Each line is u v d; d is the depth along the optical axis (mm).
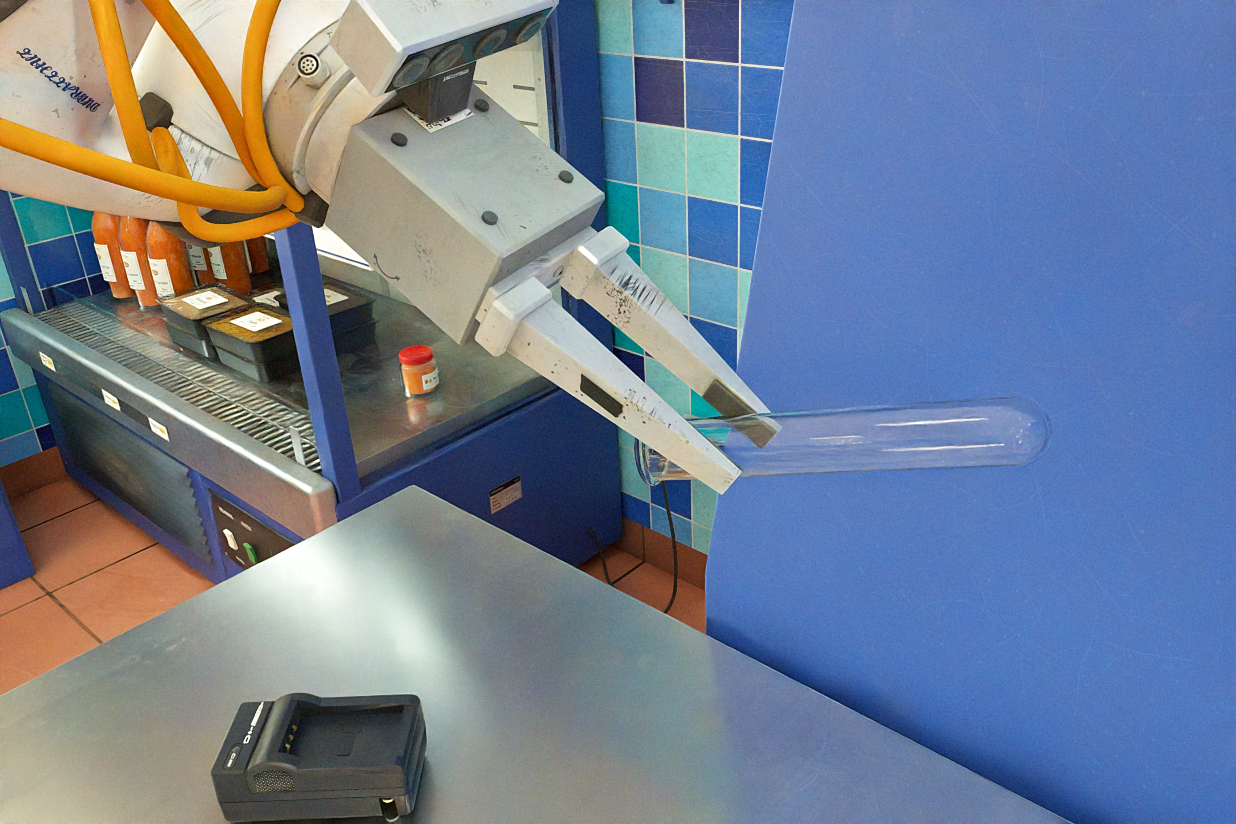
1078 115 387
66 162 292
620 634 609
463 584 659
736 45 1567
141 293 2288
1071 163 395
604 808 495
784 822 483
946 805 488
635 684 571
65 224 2447
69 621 2086
